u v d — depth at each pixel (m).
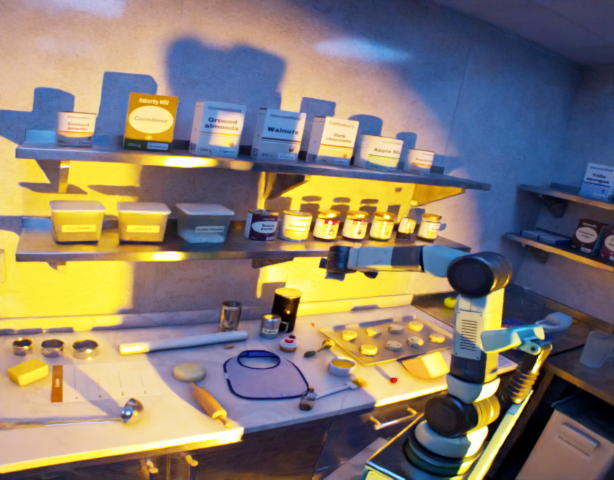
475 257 0.800
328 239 1.656
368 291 2.112
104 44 1.234
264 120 1.384
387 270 0.972
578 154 2.297
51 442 0.946
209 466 1.174
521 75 2.049
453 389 0.845
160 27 1.285
